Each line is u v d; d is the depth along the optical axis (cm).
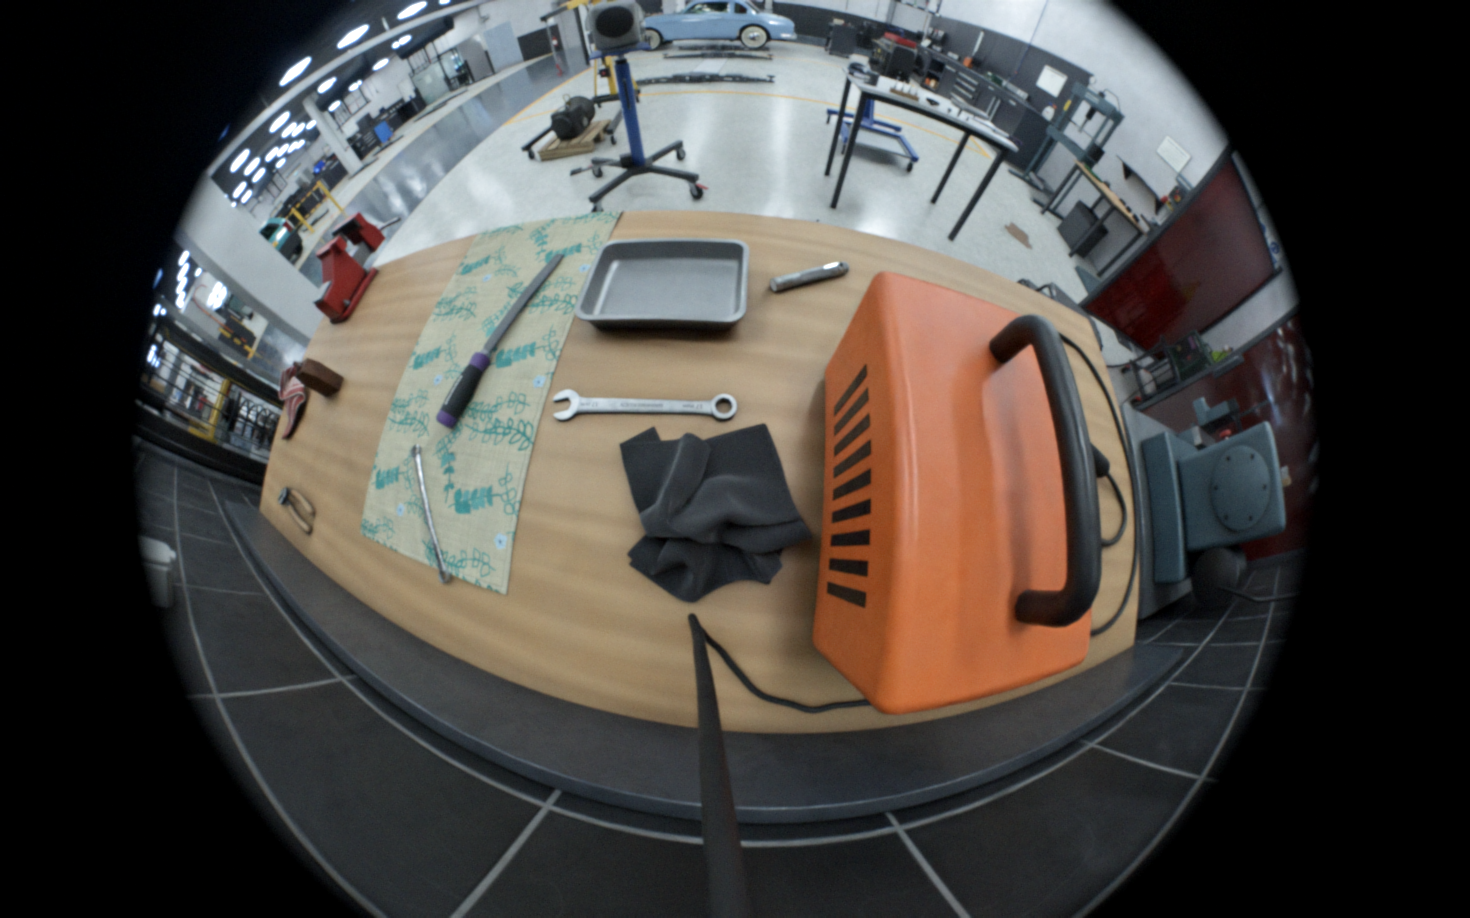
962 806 12.3
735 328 38.9
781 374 37.1
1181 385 62.0
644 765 18.8
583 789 14.8
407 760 10.2
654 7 527.3
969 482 16.3
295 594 17.0
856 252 43.7
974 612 14.2
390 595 28.4
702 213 45.8
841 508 25.6
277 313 81.4
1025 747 15.1
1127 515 31.6
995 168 109.9
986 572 14.8
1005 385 18.3
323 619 17.5
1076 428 11.7
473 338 39.0
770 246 43.4
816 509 32.8
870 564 18.6
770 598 30.3
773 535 29.4
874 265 43.0
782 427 35.3
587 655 28.3
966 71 219.9
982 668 13.2
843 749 22.4
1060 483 16.3
